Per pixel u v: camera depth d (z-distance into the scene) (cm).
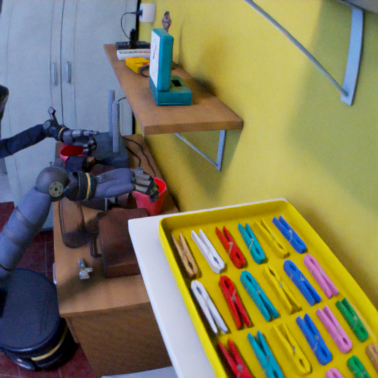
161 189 113.3
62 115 165.3
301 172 50.8
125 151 134.0
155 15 122.4
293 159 52.5
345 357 29.5
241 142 68.9
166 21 88.2
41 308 129.2
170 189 127.5
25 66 142.3
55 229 101.6
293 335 32.8
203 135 88.8
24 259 184.6
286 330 32.3
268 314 34.2
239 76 65.7
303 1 41.7
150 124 60.9
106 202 109.0
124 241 93.7
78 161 108.8
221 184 81.4
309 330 32.3
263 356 29.6
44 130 118.4
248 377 27.4
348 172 40.6
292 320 34.6
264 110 58.8
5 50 131.5
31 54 140.1
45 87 153.2
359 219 39.3
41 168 177.0
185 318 34.7
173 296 37.2
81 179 66.0
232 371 28.4
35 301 131.6
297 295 37.8
